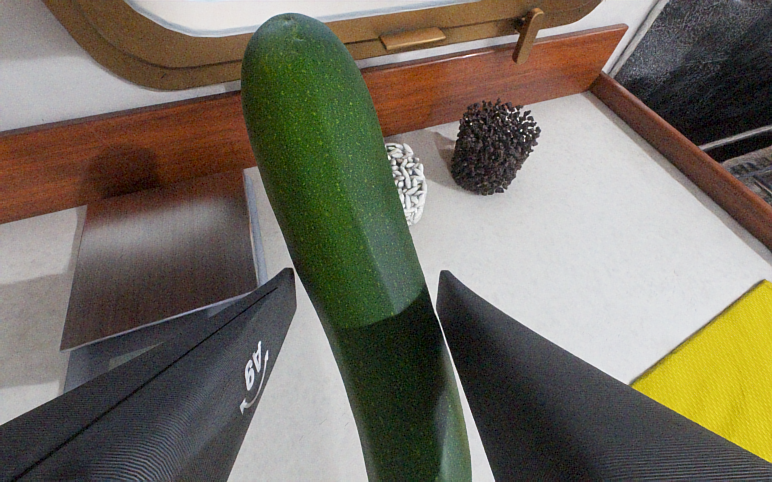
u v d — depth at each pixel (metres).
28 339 0.246
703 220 0.331
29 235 0.295
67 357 0.240
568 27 0.355
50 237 0.295
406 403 0.082
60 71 0.227
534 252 0.303
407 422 0.081
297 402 0.228
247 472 0.206
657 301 0.280
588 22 0.359
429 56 0.323
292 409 0.226
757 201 0.311
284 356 0.245
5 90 0.225
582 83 0.429
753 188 0.523
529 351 0.061
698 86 0.543
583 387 0.052
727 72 0.538
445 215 0.323
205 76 0.259
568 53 0.373
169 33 0.215
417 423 0.081
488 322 0.072
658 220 0.329
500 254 0.300
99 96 0.249
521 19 0.318
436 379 0.087
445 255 0.298
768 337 0.262
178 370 0.051
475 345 0.071
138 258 0.260
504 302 0.275
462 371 0.080
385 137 0.384
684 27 0.404
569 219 0.326
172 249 0.266
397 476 0.079
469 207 0.330
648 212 0.334
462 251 0.301
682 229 0.323
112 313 0.235
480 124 0.294
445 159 0.367
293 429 0.219
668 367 0.247
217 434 0.052
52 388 0.228
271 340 0.080
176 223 0.280
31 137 0.246
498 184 0.323
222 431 0.054
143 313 0.236
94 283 0.247
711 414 0.229
